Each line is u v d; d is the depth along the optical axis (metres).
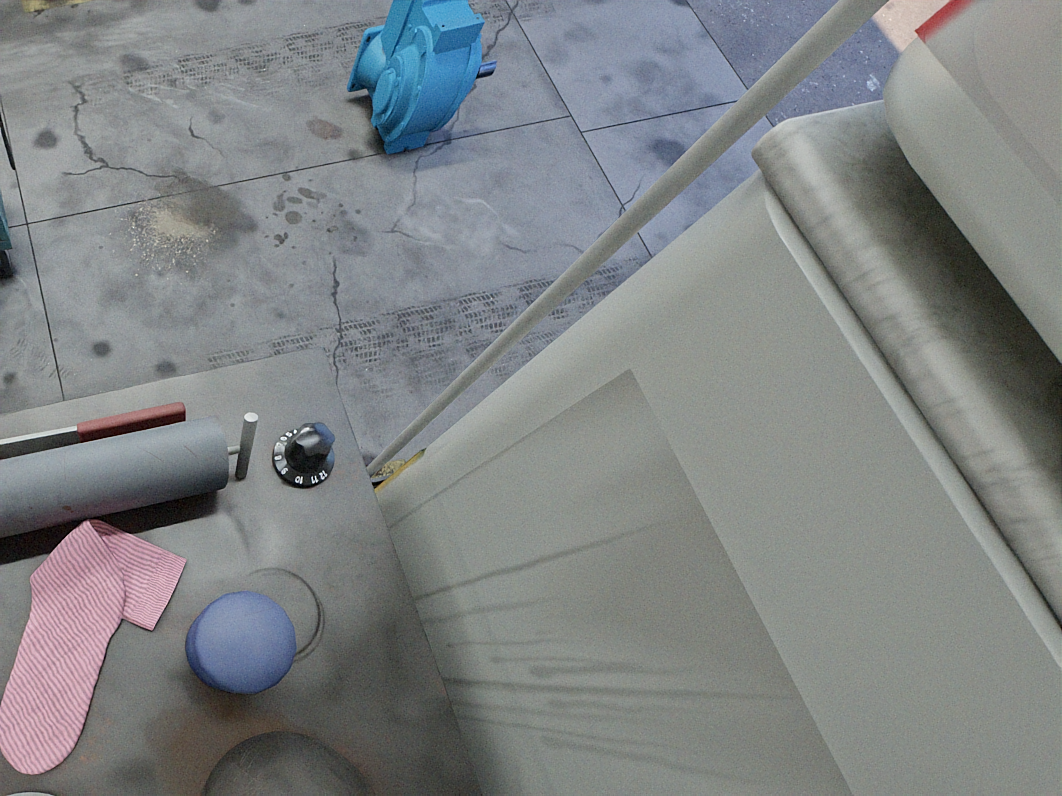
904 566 0.153
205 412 0.360
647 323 0.207
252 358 1.404
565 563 0.273
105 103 1.635
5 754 0.302
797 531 0.175
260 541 0.337
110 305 1.450
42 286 1.468
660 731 0.242
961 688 0.147
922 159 0.134
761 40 1.672
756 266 0.170
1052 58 0.113
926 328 0.141
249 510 0.342
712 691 0.214
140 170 1.567
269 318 1.435
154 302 1.451
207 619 0.247
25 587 0.331
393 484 0.437
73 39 1.705
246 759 0.280
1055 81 0.114
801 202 0.159
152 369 1.399
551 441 0.265
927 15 1.692
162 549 0.333
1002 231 0.124
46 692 0.310
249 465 0.350
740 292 0.176
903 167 0.153
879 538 0.156
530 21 1.704
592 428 0.241
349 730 0.308
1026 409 0.133
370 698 0.312
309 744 0.283
